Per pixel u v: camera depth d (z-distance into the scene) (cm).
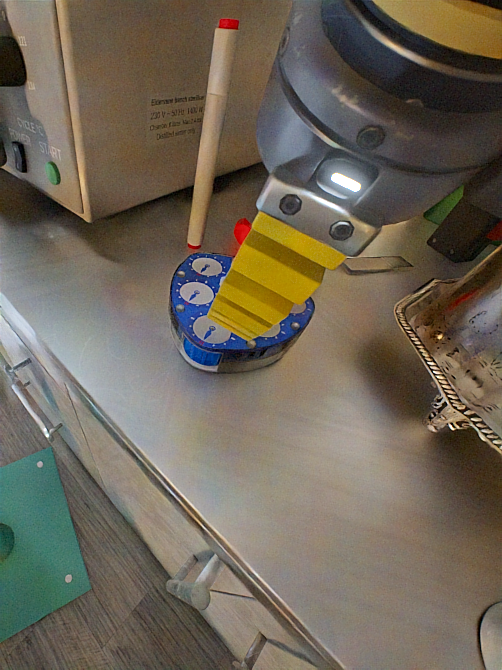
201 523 13.0
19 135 26.5
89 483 94.2
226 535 12.0
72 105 19.6
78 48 17.5
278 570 11.2
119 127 22.7
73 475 95.6
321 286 24.2
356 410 16.3
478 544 11.9
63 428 70.6
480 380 13.7
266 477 13.7
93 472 73.4
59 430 86.1
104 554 81.2
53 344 18.6
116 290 22.5
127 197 27.6
